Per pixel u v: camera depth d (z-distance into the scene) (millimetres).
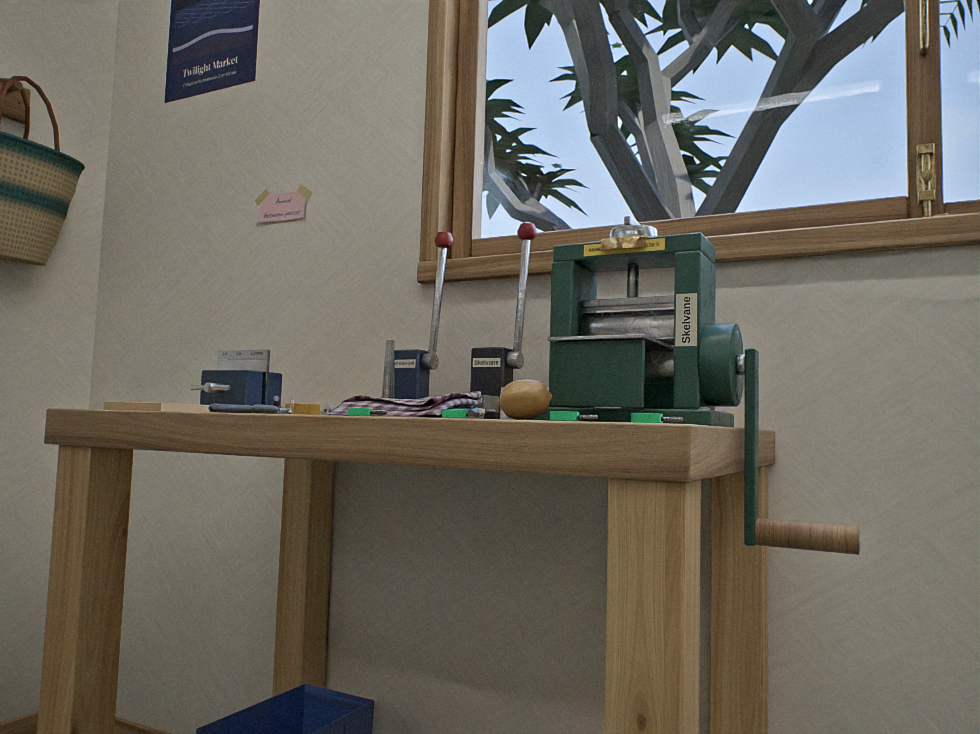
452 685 1347
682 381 859
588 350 829
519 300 1226
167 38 1860
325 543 1472
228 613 1606
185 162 1791
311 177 1604
